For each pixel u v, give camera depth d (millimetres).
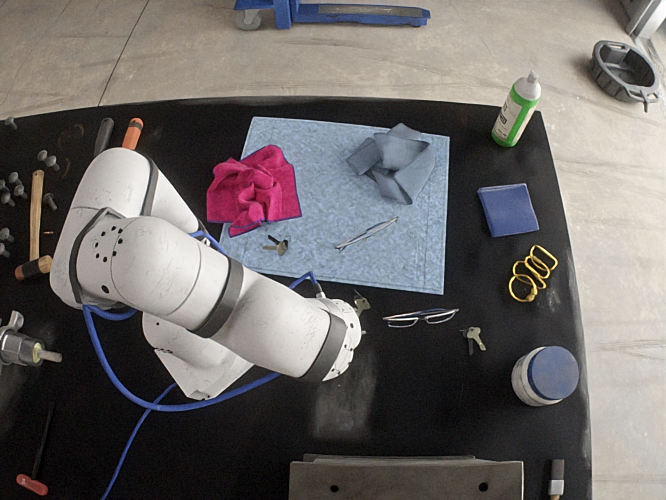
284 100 1034
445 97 2187
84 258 334
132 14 2547
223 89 2220
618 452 1512
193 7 2532
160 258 328
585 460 716
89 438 736
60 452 722
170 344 550
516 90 833
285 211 910
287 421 759
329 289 853
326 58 2298
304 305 425
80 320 827
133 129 976
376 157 936
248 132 993
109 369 396
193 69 2290
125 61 2351
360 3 2500
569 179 2000
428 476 503
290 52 2321
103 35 2476
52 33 2544
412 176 919
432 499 492
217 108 1029
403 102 1029
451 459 633
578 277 1807
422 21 2347
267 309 393
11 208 935
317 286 615
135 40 2427
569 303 836
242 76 2255
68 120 1037
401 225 899
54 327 821
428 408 766
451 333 818
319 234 892
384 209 913
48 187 955
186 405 463
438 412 762
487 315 830
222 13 2488
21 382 773
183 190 940
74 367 790
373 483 501
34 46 2502
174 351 568
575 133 2113
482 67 2281
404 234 891
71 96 2262
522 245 885
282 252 871
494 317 828
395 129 991
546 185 942
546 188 938
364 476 505
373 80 2230
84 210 375
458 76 2249
